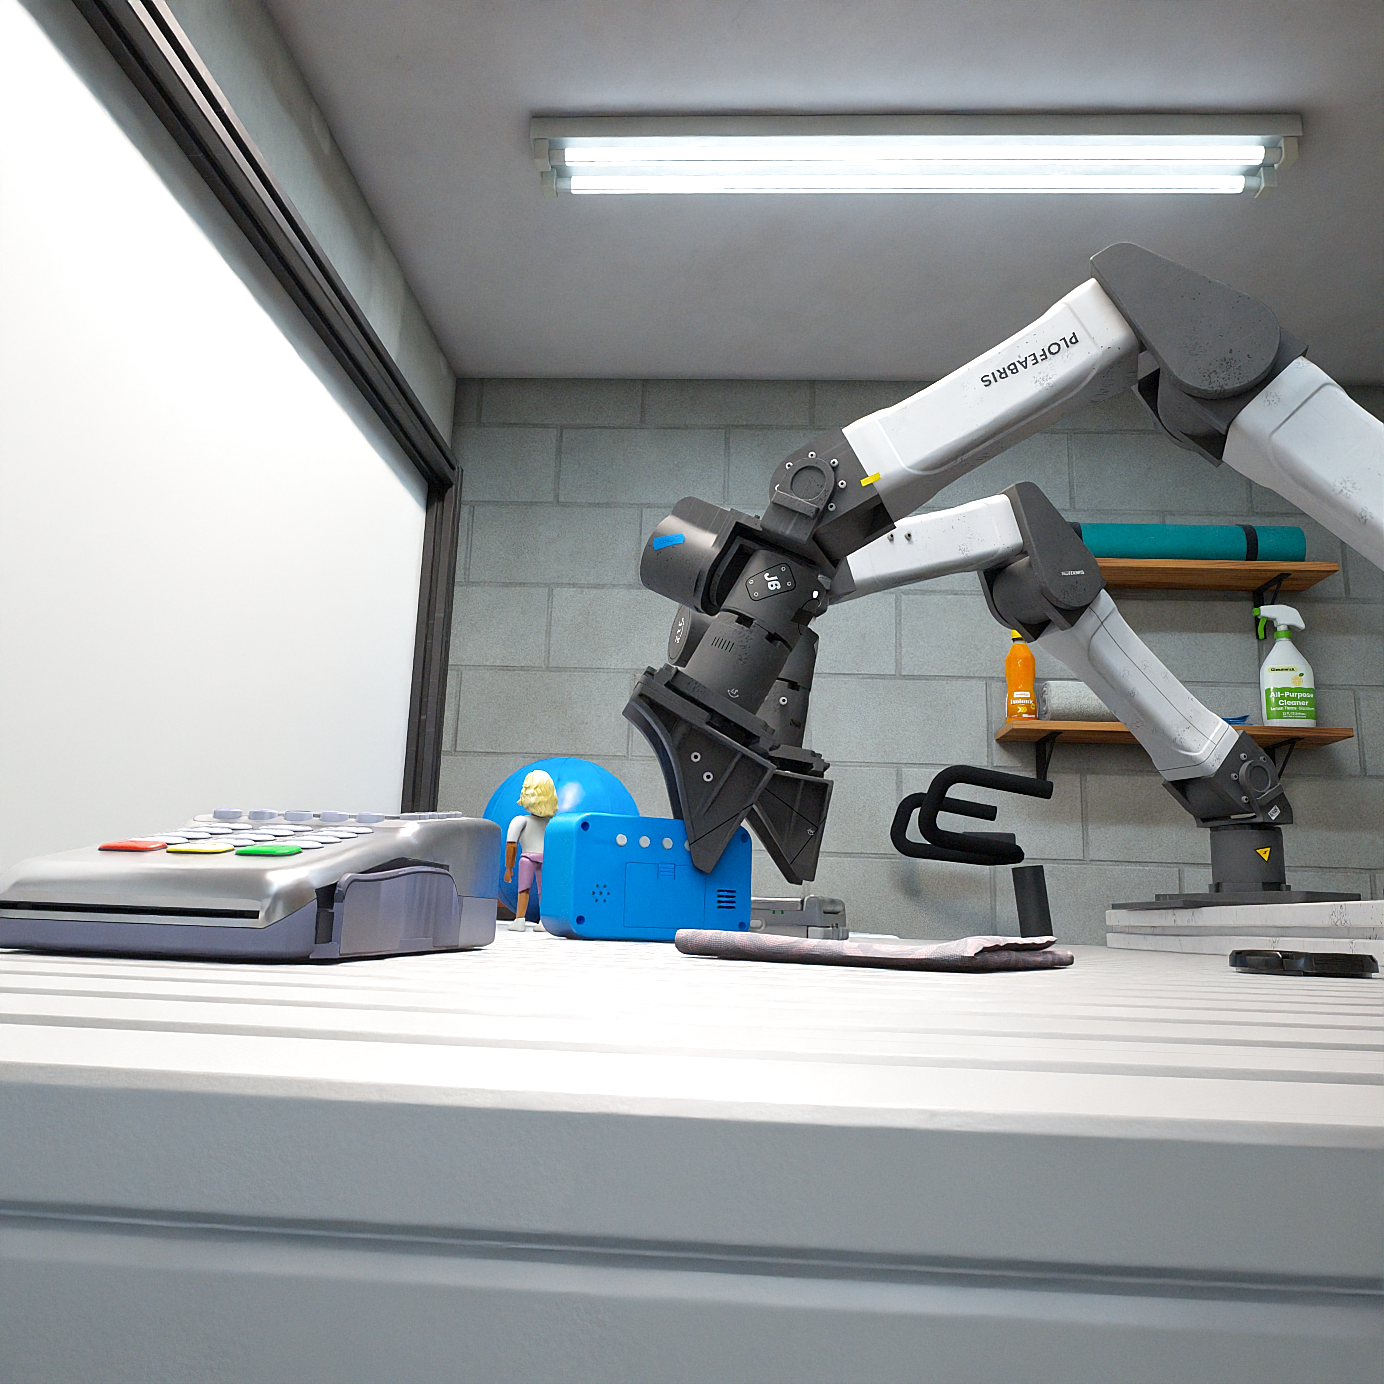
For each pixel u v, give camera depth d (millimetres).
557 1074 98
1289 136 1749
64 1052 100
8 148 703
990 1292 81
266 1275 83
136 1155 89
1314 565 2360
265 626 1090
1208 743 1022
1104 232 2074
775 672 735
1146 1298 80
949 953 363
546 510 2650
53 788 765
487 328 2498
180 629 929
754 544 752
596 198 2031
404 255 2229
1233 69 1670
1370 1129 85
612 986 235
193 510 947
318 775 1230
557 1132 88
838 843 2456
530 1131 88
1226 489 2571
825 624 2557
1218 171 1837
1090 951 933
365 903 296
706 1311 81
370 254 2091
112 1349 83
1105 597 1012
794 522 717
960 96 1748
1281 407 631
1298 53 1634
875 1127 86
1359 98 1717
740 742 740
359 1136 89
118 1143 90
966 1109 87
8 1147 90
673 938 688
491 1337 81
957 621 2542
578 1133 87
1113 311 677
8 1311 84
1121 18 1585
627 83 1747
